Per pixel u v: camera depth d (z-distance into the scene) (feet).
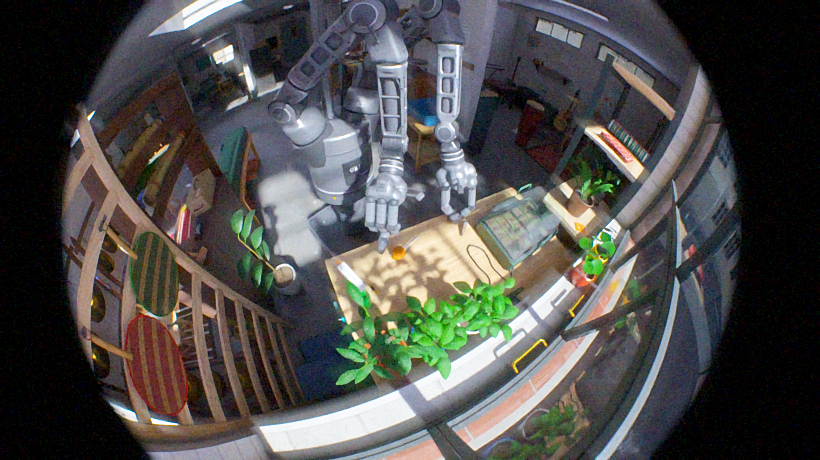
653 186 1.732
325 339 3.838
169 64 8.426
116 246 2.615
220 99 15.346
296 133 2.359
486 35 4.059
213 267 2.685
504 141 9.629
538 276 2.556
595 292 1.717
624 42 3.231
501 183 7.732
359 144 2.947
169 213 6.413
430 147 7.991
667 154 1.265
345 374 1.032
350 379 1.017
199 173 3.490
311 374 2.808
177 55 6.625
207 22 4.601
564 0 3.292
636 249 1.450
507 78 13.575
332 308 4.945
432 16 1.390
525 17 8.540
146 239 0.961
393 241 2.824
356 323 1.228
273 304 4.843
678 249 0.535
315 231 5.110
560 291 1.954
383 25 1.134
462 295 1.644
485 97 6.368
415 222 6.518
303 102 2.186
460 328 1.482
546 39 8.468
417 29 1.684
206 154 3.322
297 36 17.184
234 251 3.705
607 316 0.993
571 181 3.525
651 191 1.798
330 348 3.739
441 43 1.547
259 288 4.344
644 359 0.324
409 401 1.396
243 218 3.378
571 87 9.092
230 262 3.373
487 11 3.389
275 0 7.257
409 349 1.356
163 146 11.257
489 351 1.643
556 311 1.823
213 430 0.714
